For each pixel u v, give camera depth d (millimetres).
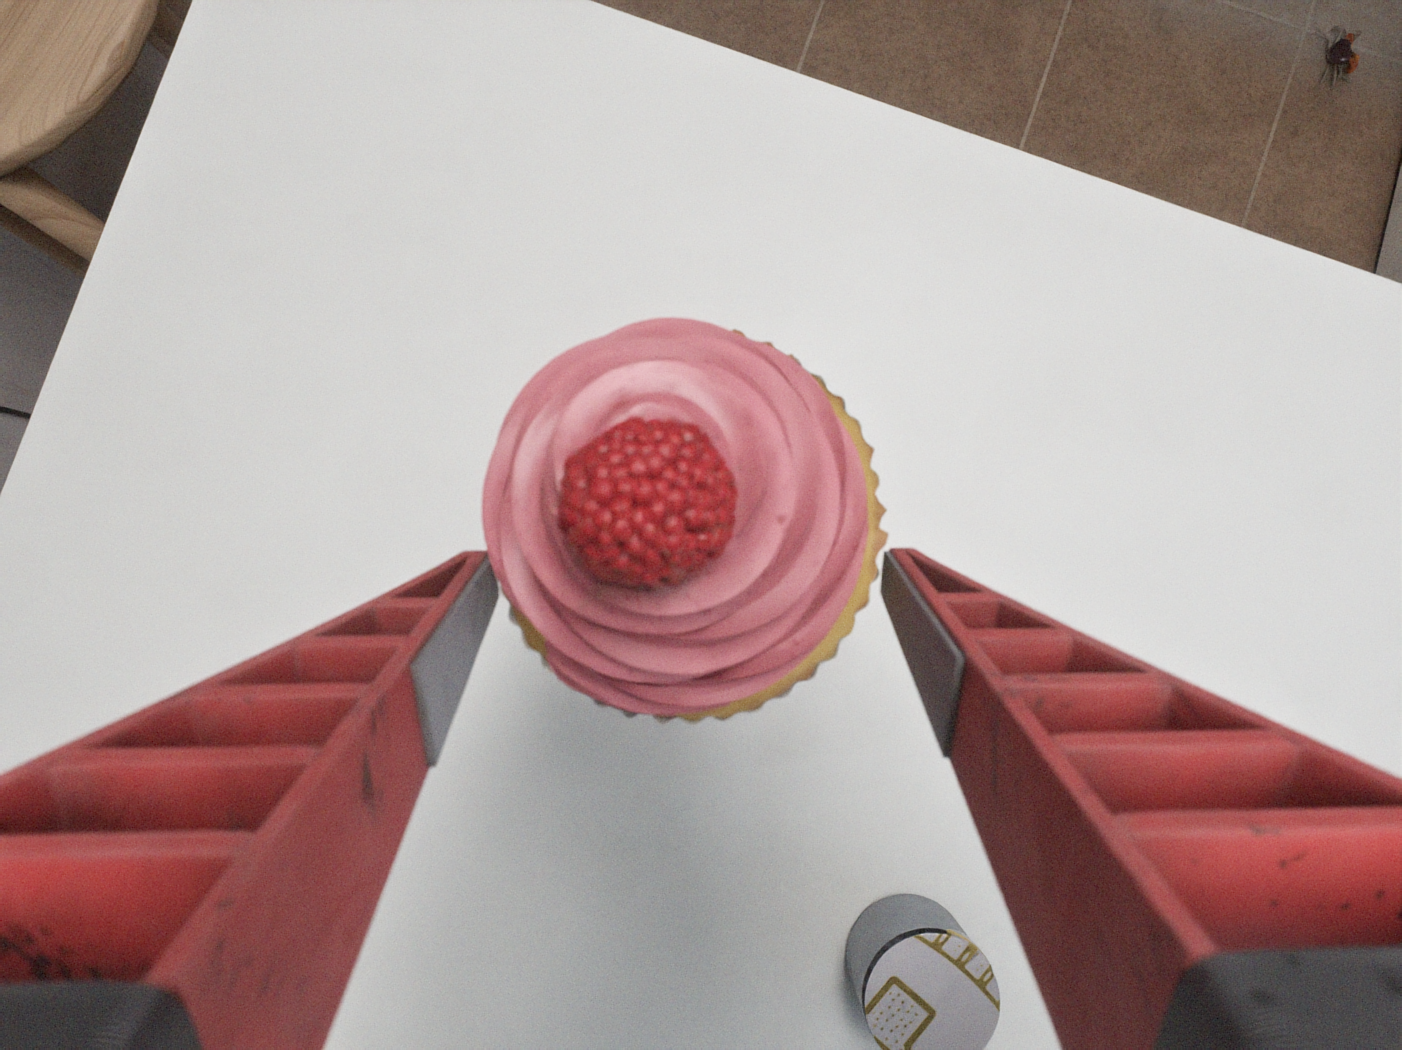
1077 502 416
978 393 418
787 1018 404
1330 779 78
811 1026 404
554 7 422
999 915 408
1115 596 415
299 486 409
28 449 408
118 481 408
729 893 406
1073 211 422
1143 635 414
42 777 75
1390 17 1164
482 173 417
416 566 409
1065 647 104
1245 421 420
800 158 421
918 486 415
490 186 417
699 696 125
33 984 52
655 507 83
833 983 405
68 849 64
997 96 1149
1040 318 420
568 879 404
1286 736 81
